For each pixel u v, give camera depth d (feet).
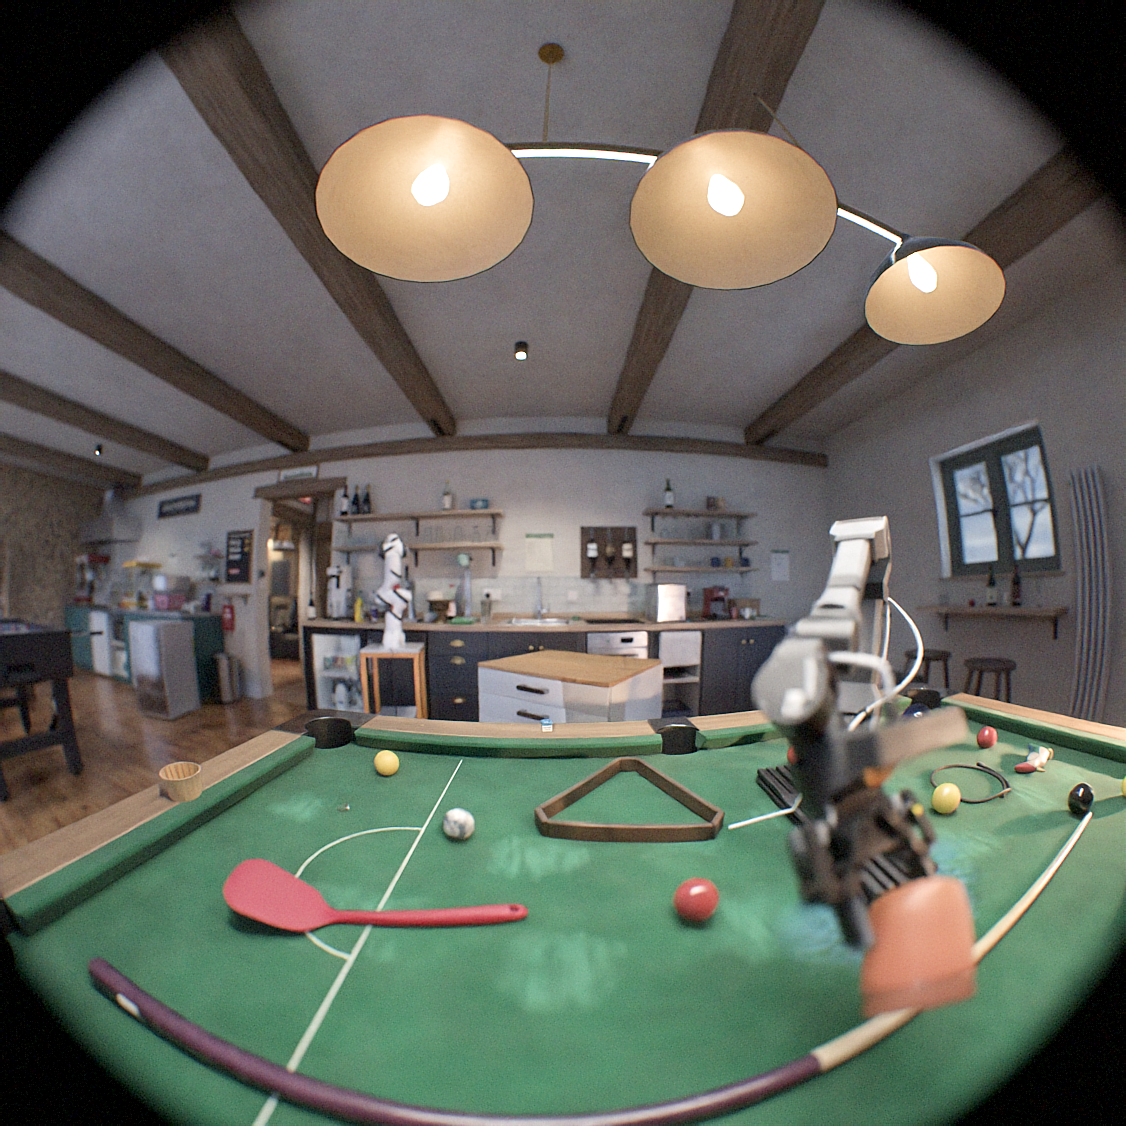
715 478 11.021
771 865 1.190
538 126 2.391
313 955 0.674
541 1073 0.414
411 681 8.751
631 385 8.017
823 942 0.707
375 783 1.969
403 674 8.753
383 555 7.848
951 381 5.344
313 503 14.360
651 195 1.323
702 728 2.667
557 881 1.248
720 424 10.975
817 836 0.615
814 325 5.610
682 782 2.079
